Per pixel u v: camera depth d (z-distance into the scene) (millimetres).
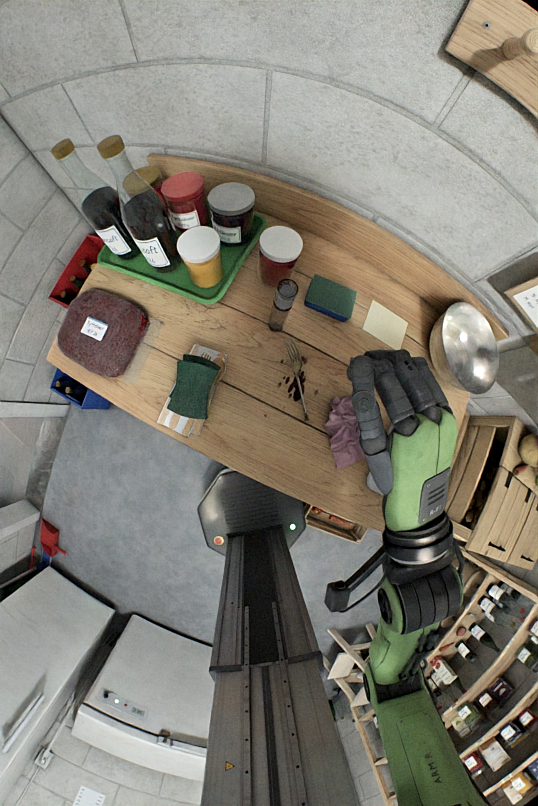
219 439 446
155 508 1304
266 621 492
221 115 248
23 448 1307
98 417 1320
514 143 86
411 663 150
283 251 349
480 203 194
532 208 136
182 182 343
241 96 203
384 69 98
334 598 159
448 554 140
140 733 447
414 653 148
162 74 170
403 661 155
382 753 512
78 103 215
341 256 461
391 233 362
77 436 1315
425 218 288
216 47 121
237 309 455
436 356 398
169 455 1316
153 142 336
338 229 412
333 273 459
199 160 366
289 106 203
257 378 450
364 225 367
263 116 234
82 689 714
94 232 868
